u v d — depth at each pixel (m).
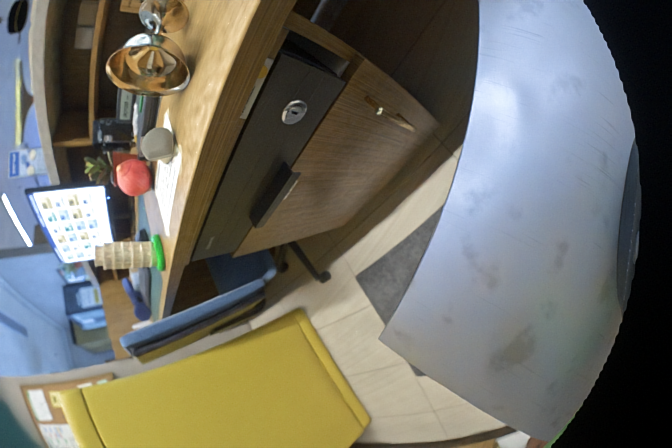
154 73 0.243
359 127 0.360
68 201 0.635
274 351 0.992
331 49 0.233
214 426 0.652
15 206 2.567
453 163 0.609
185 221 0.301
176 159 0.283
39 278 2.150
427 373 0.197
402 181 0.758
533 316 0.111
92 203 0.709
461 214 0.177
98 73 0.586
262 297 0.640
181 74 0.239
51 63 0.410
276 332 1.067
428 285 0.205
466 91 0.532
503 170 0.141
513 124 0.127
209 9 0.188
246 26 0.141
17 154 0.545
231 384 0.809
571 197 0.087
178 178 0.285
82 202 0.677
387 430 0.781
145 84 0.242
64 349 3.406
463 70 0.523
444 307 0.190
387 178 0.667
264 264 0.694
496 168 0.146
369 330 0.900
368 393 0.894
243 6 0.141
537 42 0.083
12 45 1.586
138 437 0.496
